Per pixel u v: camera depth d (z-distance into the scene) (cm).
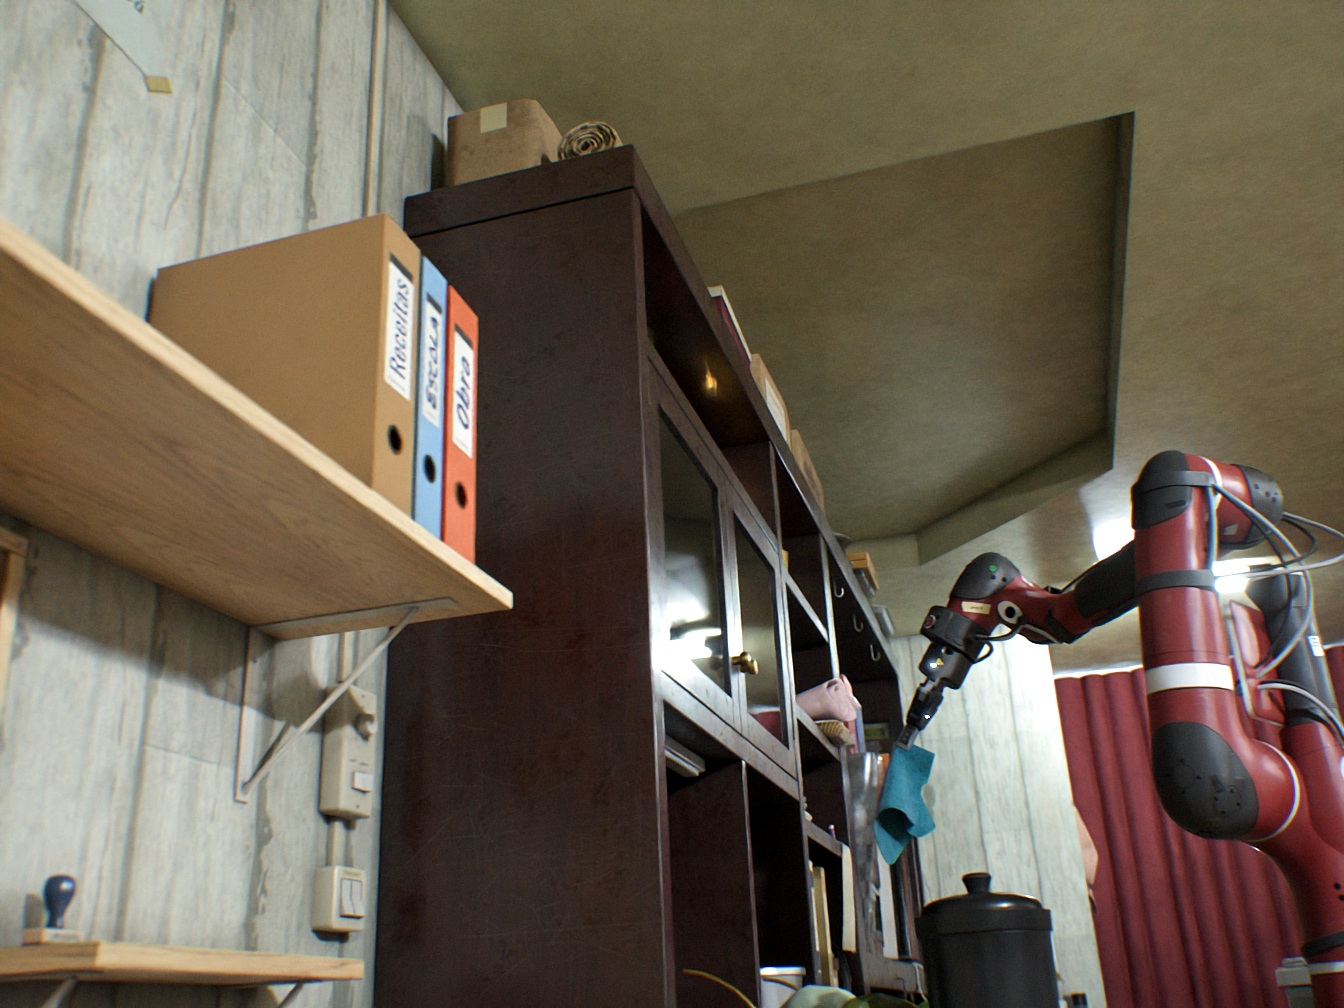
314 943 149.1
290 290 130.5
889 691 475.0
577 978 152.7
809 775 309.9
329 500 113.6
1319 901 160.0
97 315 83.7
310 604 139.9
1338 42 230.5
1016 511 444.3
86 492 109.6
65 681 116.9
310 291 129.6
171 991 124.2
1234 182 268.4
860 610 396.5
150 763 126.3
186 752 131.9
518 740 166.0
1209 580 163.5
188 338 132.6
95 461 104.0
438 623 175.7
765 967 222.0
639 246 190.9
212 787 135.2
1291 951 578.0
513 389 186.0
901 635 573.4
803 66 230.0
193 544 121.9
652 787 158.4
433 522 129.9
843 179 284.0
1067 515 444.1
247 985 130.1
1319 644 172.2
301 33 180.2
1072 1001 494.1
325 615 143.3
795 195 288.7
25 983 107.1
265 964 118.1
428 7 212.8
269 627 145.9
